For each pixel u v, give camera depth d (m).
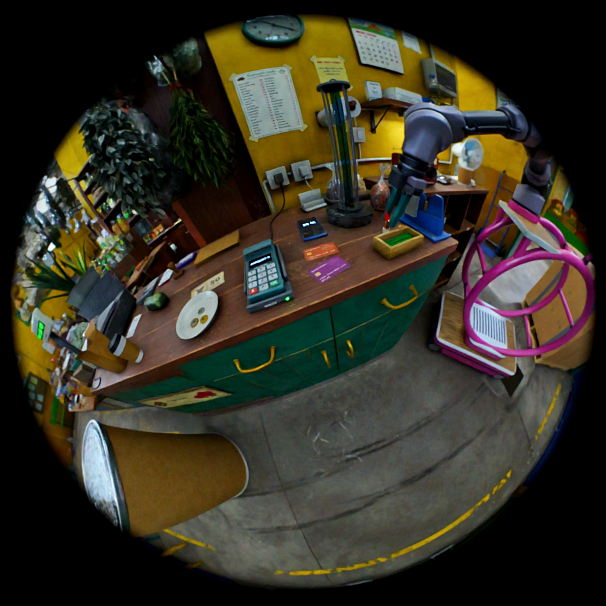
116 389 0.340
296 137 0.440
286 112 0.344
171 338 0.340
